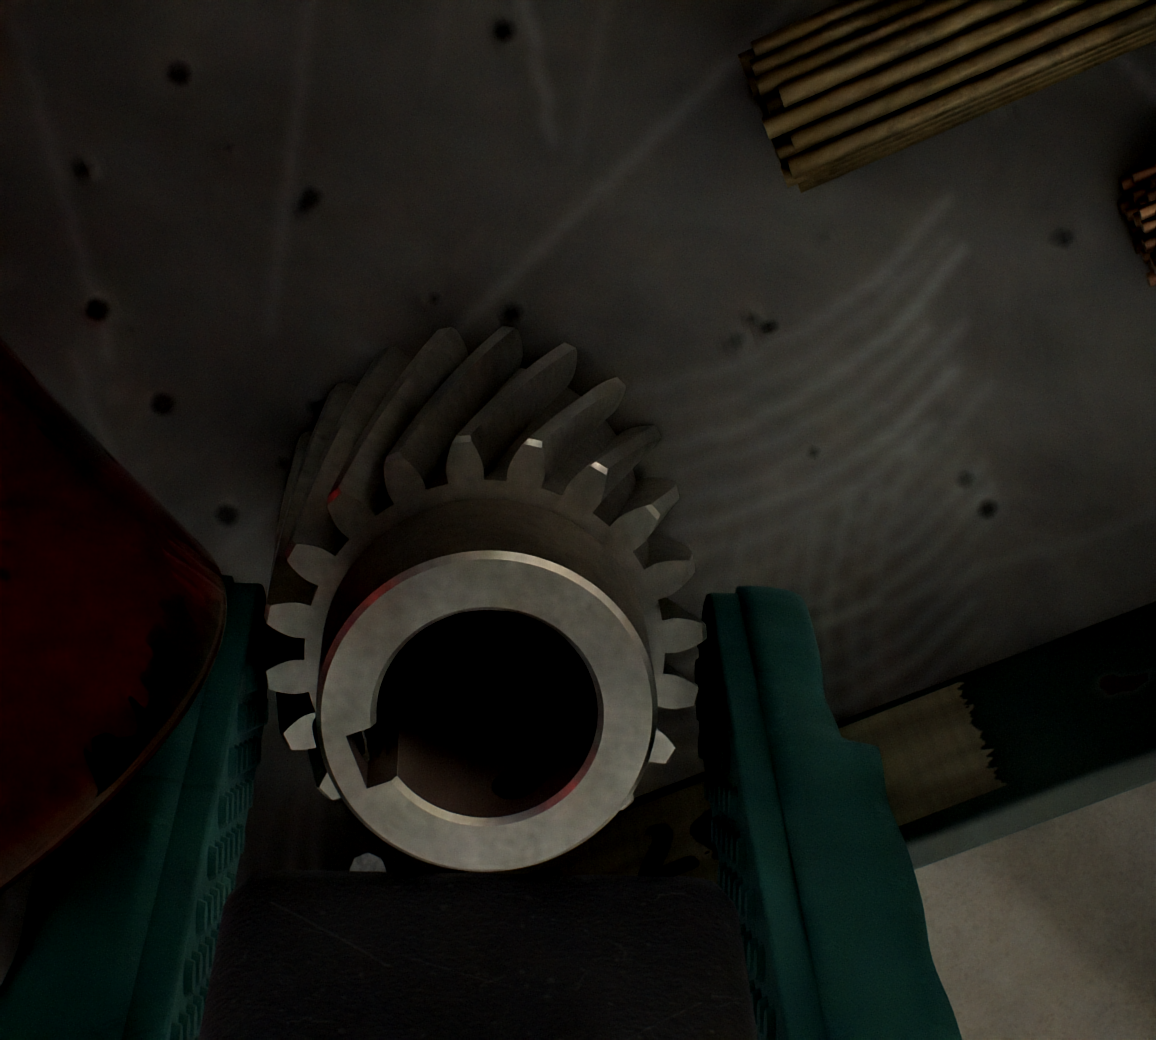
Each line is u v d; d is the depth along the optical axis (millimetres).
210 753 218
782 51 243
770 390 268
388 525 235
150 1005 183
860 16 242
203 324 261
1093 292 266
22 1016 180
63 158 253
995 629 281
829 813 212
